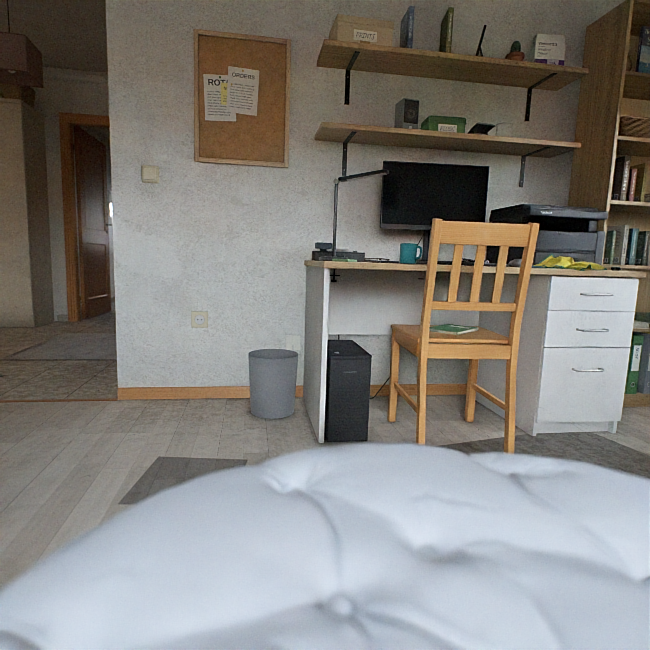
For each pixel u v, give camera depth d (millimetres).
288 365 2096
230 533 389
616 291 1947
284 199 2315
